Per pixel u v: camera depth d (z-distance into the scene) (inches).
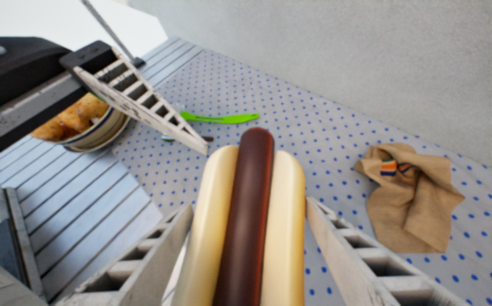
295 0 20.96
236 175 3.37
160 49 26.58
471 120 18.25
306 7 20.73
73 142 14.96
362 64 21.33
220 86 20.19
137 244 2.38
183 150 16.22
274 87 18.86
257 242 2.92
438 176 9.29
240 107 18.05
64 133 15.77
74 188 15.75
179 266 11.48
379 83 21.67
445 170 8.88
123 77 3.90
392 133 14.10
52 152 18.46
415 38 16.41
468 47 14.64
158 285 2.23
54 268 12.48
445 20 14.38
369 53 19.92
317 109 16.55
